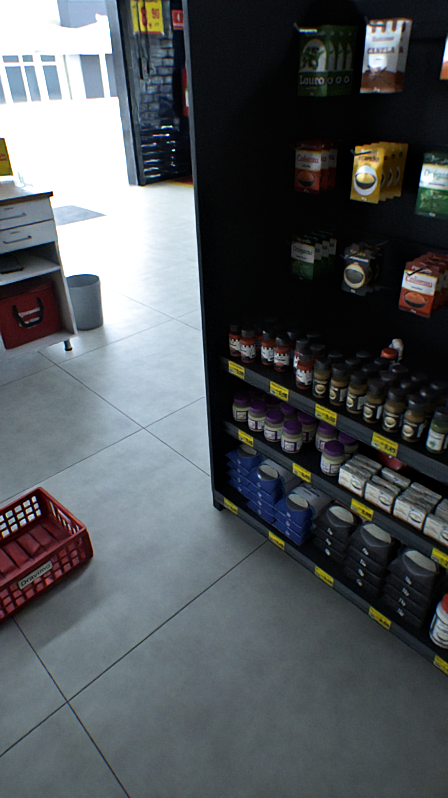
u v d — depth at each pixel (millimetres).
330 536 1531
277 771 1197
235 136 1266
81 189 7047
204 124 1190
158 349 3000
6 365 2884
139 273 4114
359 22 1246
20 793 1174
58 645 1473
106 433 2323
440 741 1241
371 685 1356
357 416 1260
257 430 1607
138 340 3105
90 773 1204
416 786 1166
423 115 1224
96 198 6533
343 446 1407
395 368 1246
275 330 1441
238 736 1262
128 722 1295
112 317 3402
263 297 1586
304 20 1273
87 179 7675
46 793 1173
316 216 1568
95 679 1391
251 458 1706
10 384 2708
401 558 1330
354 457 1408
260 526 1680
